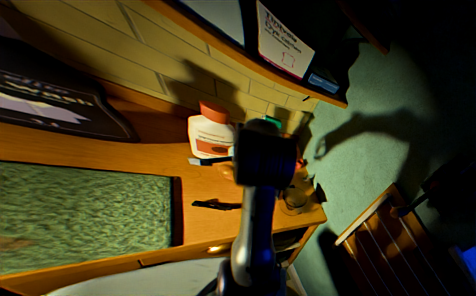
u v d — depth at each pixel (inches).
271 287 12.26
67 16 17.74
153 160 18.57
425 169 22.64
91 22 17.96
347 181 30.02
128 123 17.77
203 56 19.98
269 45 16.29
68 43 18.52
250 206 8.49
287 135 35.26
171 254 16.46
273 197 9.35
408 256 24.32
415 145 23.01
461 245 21.21
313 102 32.74
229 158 14.76
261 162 7.48
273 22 15.42
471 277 19.49
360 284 30.13
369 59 25.67
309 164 36.22
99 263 14.17
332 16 22.05
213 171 21.13
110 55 19.08
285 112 30.35
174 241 15.79
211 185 20.07
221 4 14.06
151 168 18.10
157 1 12.88
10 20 17.75
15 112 16.05
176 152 20.04
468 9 17.28
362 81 26.75
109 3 17.52
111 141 18.16
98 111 16.65
